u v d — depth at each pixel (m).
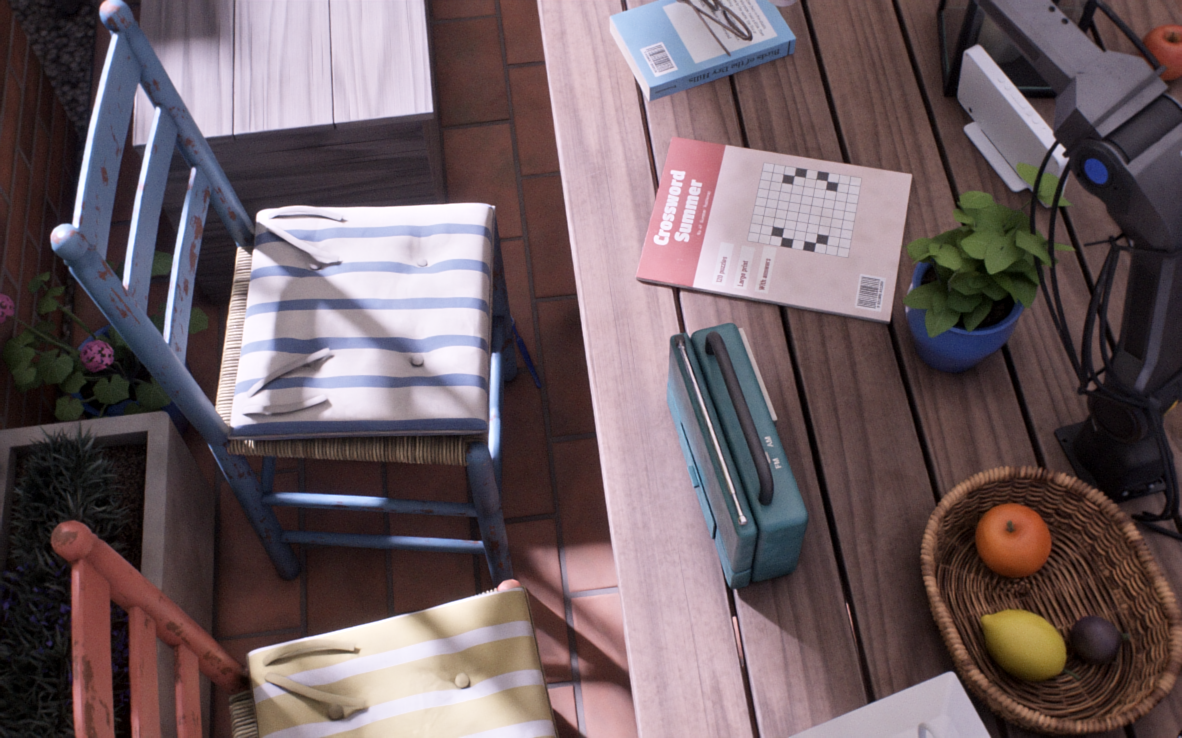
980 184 1.651
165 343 1.671
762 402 1.365
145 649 1.414
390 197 2.308
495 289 2.165
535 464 2.326
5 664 1.852
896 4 1.813
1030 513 1.355
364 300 1.885
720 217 1.639
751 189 1.657
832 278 1.588
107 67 1.626
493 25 2.836
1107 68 1.167
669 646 1.384
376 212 1.968
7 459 2.035
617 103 1.743
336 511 2.302
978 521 1.429
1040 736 1.323
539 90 2.742
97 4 2.922
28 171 2.430
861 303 1.569
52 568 1.761
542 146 2.671
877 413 1.504
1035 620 1.315
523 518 2.281
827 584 1.409
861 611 1.392
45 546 1.799
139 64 1.698
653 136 1.714
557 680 2.139
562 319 2.469
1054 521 1.421
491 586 2.220
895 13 1.799
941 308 1.407
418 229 1.945
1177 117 1.166
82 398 2.245
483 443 1.839
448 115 2.721
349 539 2.109
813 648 1.376
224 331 2.494
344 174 2.247
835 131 1.706
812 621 1.390
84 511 1.831
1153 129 1.159
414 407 1.804
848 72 1.750
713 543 1.437
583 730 2.100
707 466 1.365
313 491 2.322
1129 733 1.330
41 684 1.707
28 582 1.772
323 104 2.151
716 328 1.410
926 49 1.762
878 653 1.370
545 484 2.306
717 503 1.358
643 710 1.353
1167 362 1.302
